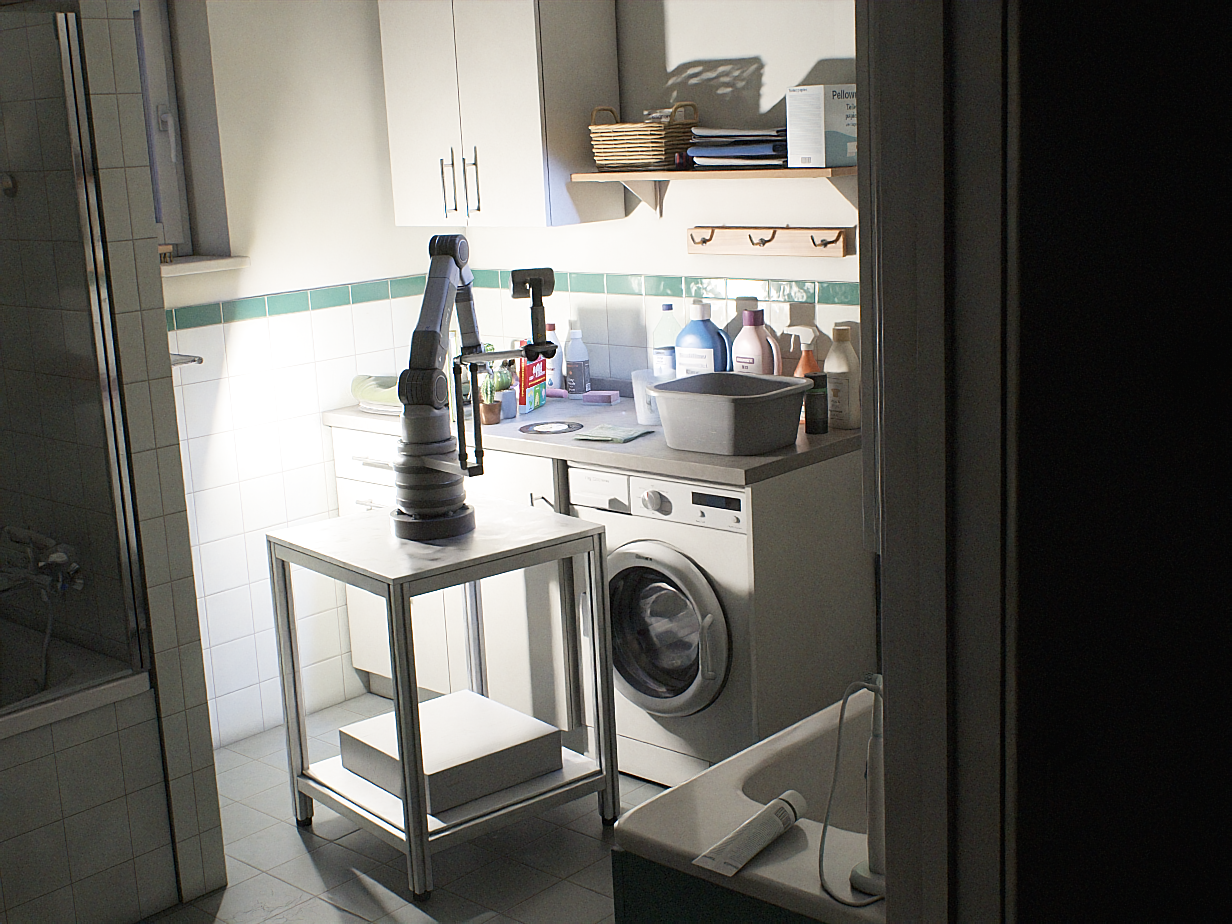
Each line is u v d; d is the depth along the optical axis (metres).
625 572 4.020
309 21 4.532
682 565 3.879
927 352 1.397
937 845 1.490
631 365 4.675
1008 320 1.356
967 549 1.421
